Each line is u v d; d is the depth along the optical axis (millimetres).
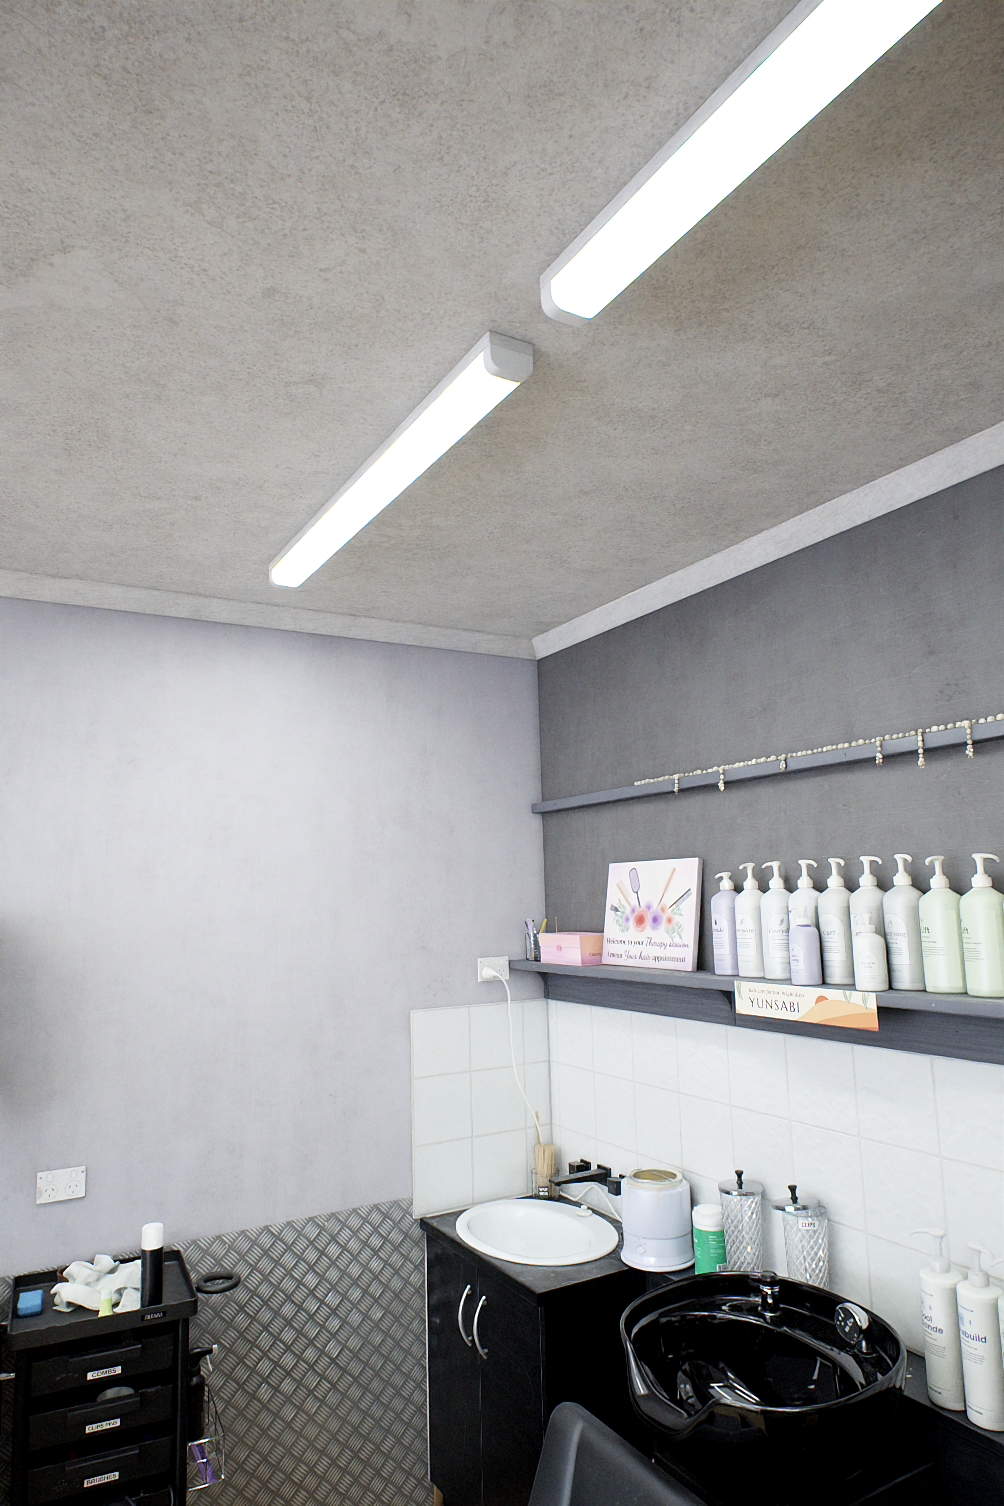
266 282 1376
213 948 2702
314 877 2881
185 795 2725
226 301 1417
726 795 2541
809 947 2104
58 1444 2059
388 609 2960
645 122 1105
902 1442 1801
